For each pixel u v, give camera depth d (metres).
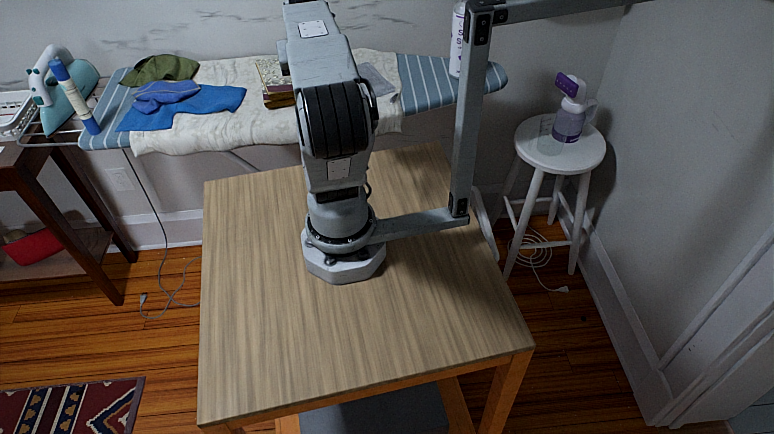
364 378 0.844
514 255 1.894
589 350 1.788
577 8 0.698
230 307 0.949
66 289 2.045
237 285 0.982
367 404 1.430
